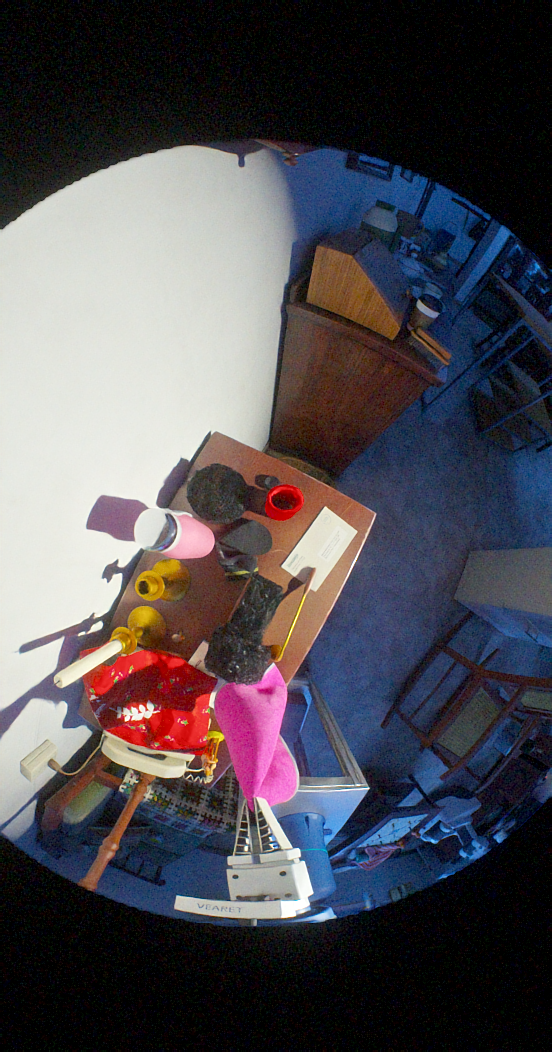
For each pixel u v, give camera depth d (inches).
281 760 9.61
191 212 4.20
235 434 26.93
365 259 10.67
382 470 49.59
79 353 5.87
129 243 3.94
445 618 45.97
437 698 43.69
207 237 6.02
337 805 14.60
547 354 19.93
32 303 3.11
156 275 6.03
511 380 54.54
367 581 47.07
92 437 8.84
